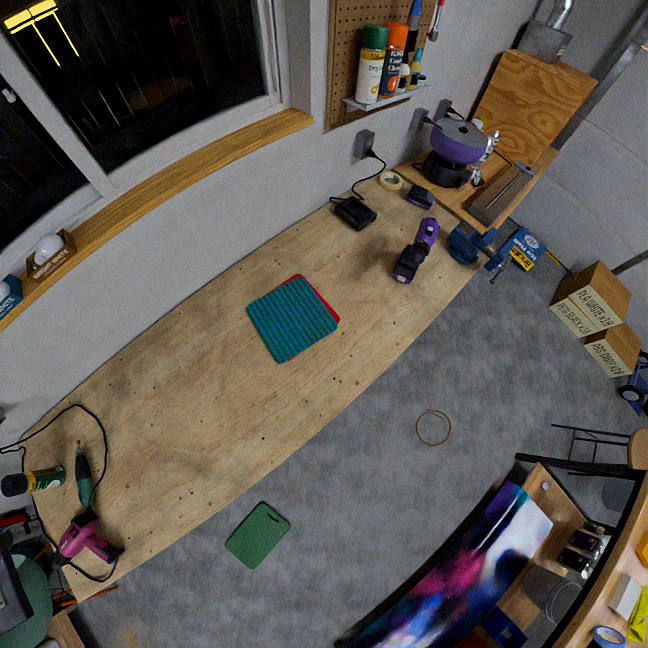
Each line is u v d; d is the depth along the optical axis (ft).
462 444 4.502
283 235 3.062
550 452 4.194
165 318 2.689
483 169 3.665
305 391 2.330
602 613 1.158
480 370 5.081
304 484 4.416
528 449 4.291
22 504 3.226
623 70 2.406
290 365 2.434
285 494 4.351
